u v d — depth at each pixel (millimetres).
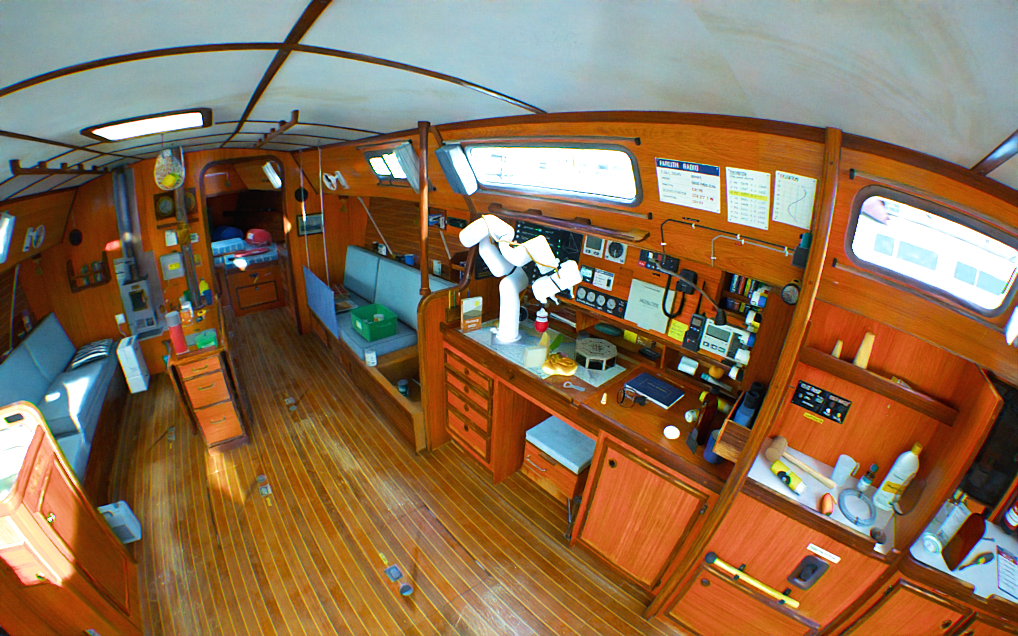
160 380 2608
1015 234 239
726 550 944
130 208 2184
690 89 659
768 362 934
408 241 3396
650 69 618
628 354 1747
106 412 1758
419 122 1563
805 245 687
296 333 3703
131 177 2111
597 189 3608
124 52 372
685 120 828
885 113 364
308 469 2005
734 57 455
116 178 1936
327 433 2332
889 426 724
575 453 1609
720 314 1152
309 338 3615
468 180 1700
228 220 5113
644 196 1123
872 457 771
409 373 2934
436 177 1993
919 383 637
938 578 337
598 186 3590
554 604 1332
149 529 1304
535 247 1404
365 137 2242
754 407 866
